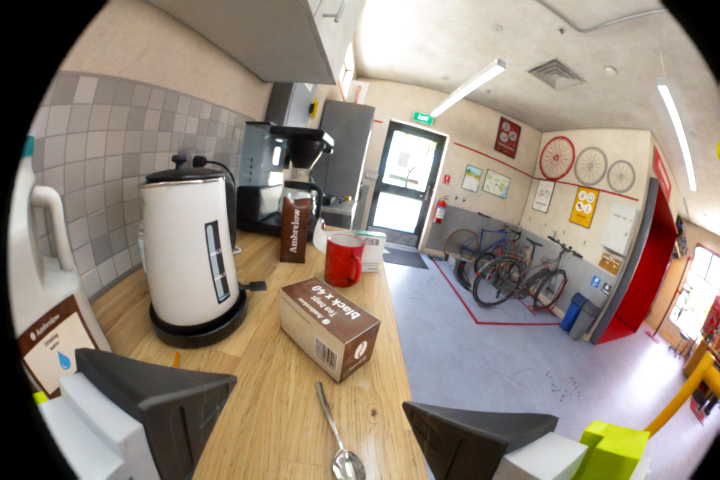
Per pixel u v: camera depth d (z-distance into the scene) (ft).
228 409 0.494
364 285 1.580
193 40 0.590
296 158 1.917
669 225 5.045
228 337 0.790
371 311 1.299
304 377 0.749
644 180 3.859
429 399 3.745
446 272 10.672
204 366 0.600
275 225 2.007
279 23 0.789
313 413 0.611
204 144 1.403
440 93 9.314
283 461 0.408
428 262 11.467
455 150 10.662
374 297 1.457
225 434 0.406
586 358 5.309
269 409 0.565
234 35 0.795
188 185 0.528
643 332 7.854
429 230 12.374
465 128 10.175
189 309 0.627
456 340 5.757
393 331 1.164
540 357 5.357
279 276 1.405
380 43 5.434
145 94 0.496
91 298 0.417
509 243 13.170
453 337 5.870
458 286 9.369
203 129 1.302
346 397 0.714
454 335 5.968
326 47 1.258
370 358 0.924
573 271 7.956
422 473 0.457
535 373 4.662
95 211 0.422
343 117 5.353
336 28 1.225
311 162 2.017
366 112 5.353
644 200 4.102
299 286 0.930
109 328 0.411
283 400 0.621
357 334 0.738
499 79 6.256
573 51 2.510
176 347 0.599
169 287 0.557
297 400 0.641
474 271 11.813
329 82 2.027
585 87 3.781
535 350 5.692
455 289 9.003
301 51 1.259
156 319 0.609
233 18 0.579
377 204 12.181
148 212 0.448
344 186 6.170
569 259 8.309
